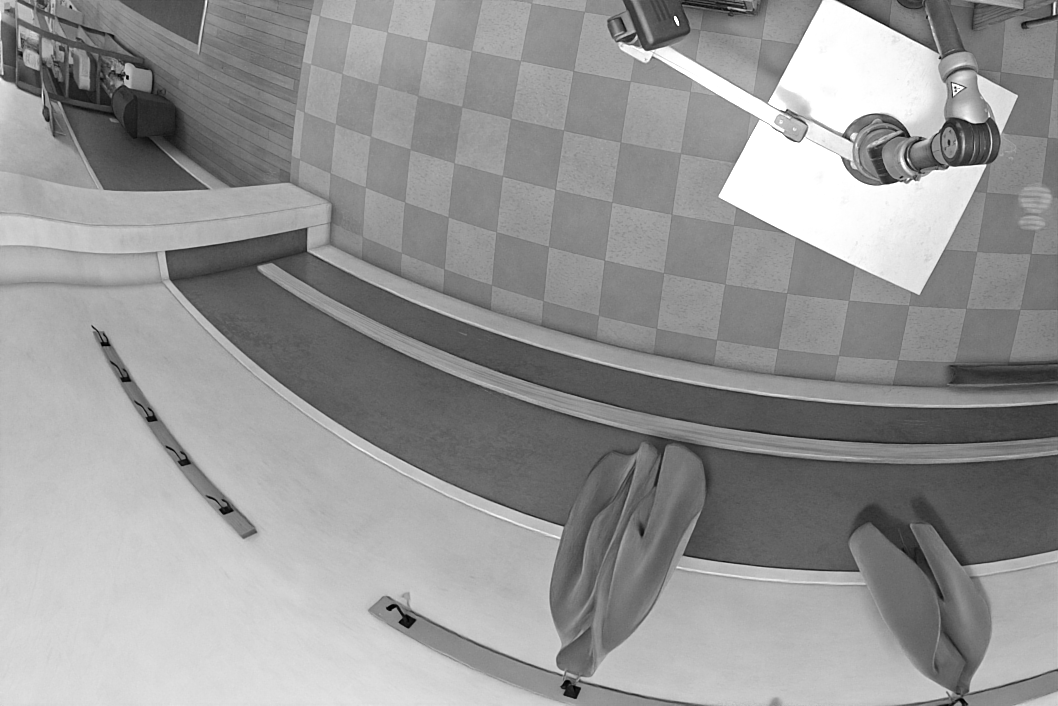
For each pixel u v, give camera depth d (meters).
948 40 0.840
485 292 1.812
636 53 0.853
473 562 0.576
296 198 1.730
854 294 1.821
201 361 0.639
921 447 1.318
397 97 1.947
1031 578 0.677
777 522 0.960
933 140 0.843
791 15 2.002
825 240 1.237
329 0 2.021
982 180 1.891
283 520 0.330
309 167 1.886
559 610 0.482
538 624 0.454
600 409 1.329
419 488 0.743
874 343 1.785
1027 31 1.987
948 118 0.789
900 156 0.940
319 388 0.915
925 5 0.912
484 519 0.733
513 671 0.258
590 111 1.942
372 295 1.584
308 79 1.957
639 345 1.785
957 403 1.612
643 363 1.690
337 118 1.928
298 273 1.473
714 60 1.974
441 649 0.224
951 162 0.759
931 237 1.235
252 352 0.868
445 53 1.980
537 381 1.417
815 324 1.802
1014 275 1.823
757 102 0.841
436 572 0.489
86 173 0.797
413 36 1.992
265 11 2.013
